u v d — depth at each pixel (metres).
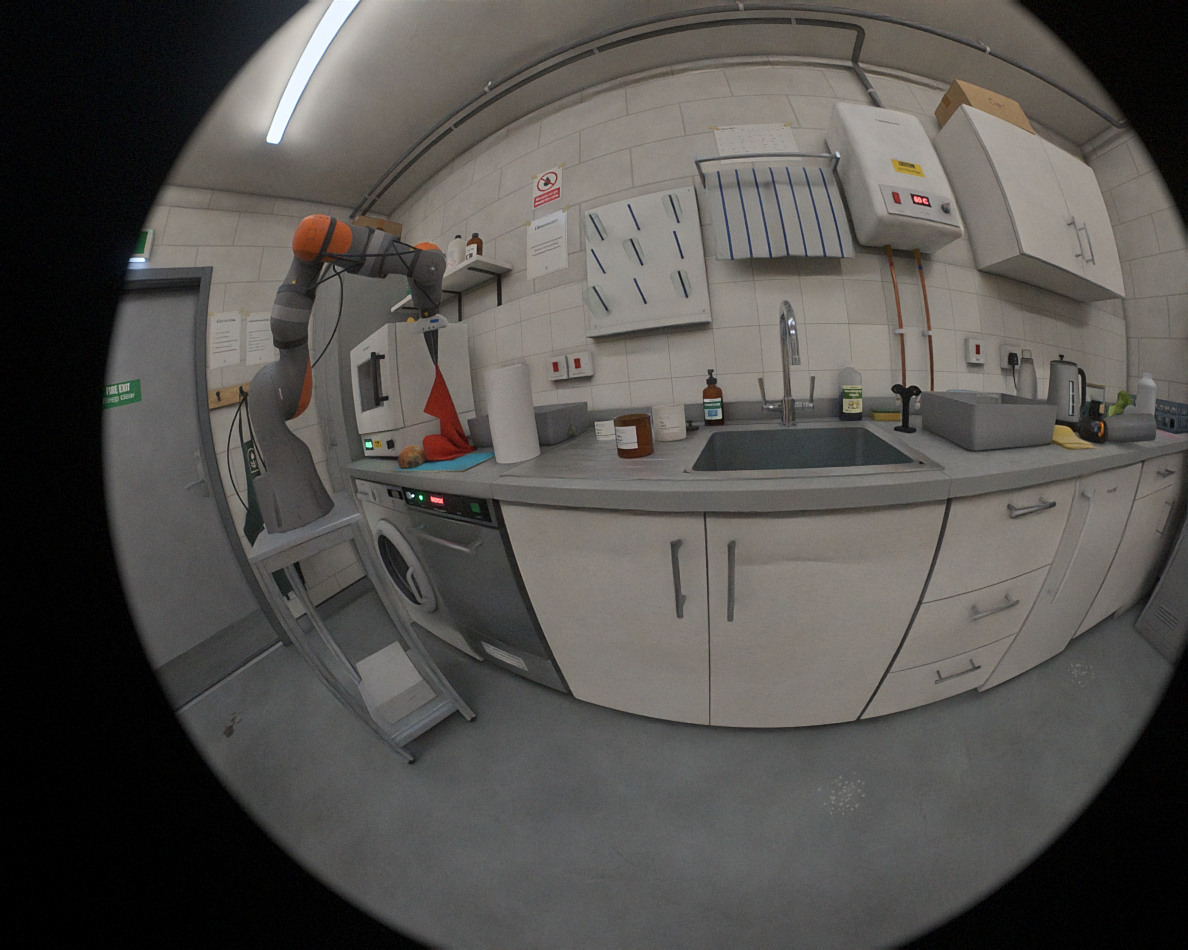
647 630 0.622
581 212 1.019
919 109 0.488
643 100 0.821
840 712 0.557
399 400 0.867
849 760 0.468
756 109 0.735
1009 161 0.271
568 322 1.125
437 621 1.014
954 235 0.516
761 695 0.597
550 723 0.747
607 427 0.774
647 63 0.707
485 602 0.767
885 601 0.470
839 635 0.510
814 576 0.499
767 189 0.763
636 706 0.723
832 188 0.702
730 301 0.967
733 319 0.978
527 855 0.216
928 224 0.529
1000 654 0.387
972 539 0.395
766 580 0.524
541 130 0.952
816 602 0.508
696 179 0.889
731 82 0.708
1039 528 0.327
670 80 0.760
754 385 1.009
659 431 0.808
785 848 0.240
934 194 0.485
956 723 0.389
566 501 0.545
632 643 0.646
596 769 0.576
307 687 0.414
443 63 0.369
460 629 0.894
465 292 1.234
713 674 0.612
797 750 0.573
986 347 0.719
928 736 0.410
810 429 0.812
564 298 1.108
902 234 0.625
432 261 0.626
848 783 0.388
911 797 0.239
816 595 0.505
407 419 0.902
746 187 0.773
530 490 0.563
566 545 0.621
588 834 0.330
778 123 0.735
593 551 0.605
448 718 0.654
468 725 0.653
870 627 0.488
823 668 0.537
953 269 0.698
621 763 0.605
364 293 0.969
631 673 0.679
